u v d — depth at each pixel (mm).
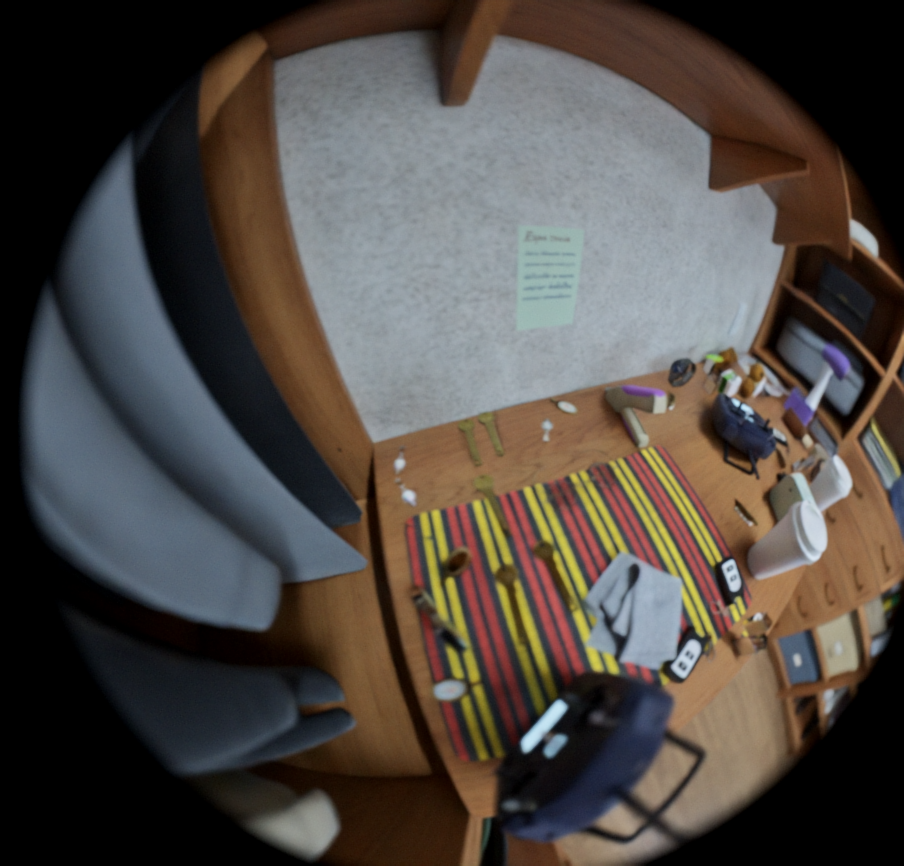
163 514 63
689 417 431
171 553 63
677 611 200
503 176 202
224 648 237
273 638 286
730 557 228
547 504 335
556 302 344
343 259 224
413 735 206
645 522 302
